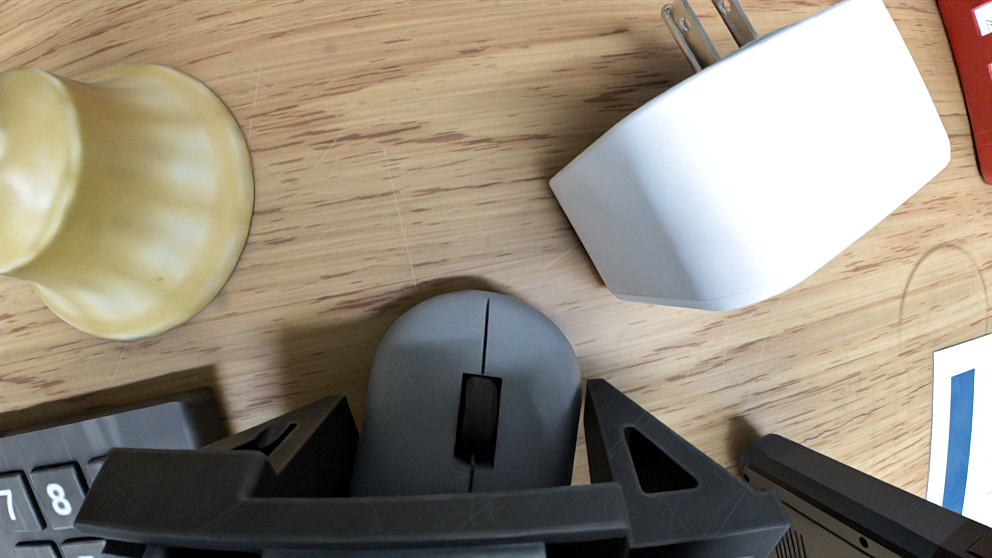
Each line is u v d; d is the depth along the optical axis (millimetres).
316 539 63
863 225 78
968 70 158
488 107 142
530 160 144
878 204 77
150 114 108
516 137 143
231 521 65
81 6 124
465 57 140
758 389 156
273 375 136
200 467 73
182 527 64
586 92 145
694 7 149
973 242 168
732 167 74
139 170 100
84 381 129
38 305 126
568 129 145
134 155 98
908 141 78
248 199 131
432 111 140
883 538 90
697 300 89
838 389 160
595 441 115
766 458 135
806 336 158
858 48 76
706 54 104
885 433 164
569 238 146
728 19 107
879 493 98
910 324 164
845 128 76
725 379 154
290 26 134
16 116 72
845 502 103
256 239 135
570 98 145
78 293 106
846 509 102
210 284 128
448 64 140
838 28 76
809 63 75
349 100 137
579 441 148
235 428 135
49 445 110
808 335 158
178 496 68
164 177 108
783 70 74
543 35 143
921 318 165
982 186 169
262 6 132
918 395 166
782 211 75
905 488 167
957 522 77
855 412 162
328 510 67
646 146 79
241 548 64
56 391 127
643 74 148
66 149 79
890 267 162
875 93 77
